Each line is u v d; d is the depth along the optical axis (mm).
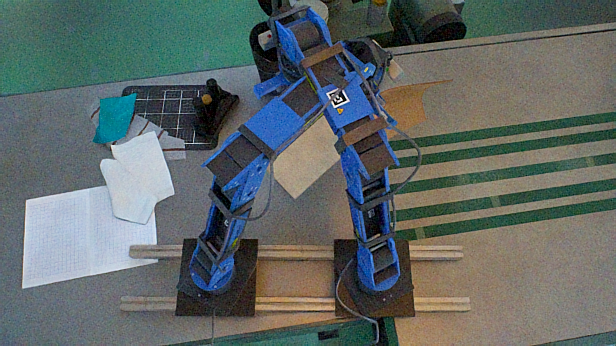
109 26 2610
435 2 1613
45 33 2590
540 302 1082
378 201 805
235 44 2556
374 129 708
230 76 1349
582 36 1418
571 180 1214
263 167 720
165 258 1115
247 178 704
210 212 854
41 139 1262
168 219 1166
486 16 2646
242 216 806
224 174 692
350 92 730
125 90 1325
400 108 1247
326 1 1447
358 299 1033
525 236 1150
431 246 1106
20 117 1291
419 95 1226
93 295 1087
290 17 822
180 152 1241
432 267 1117
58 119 1288
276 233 1151
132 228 1155
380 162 706
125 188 1175
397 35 1841
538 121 1289
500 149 1251
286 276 1107
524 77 1352
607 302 1082
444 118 1292
